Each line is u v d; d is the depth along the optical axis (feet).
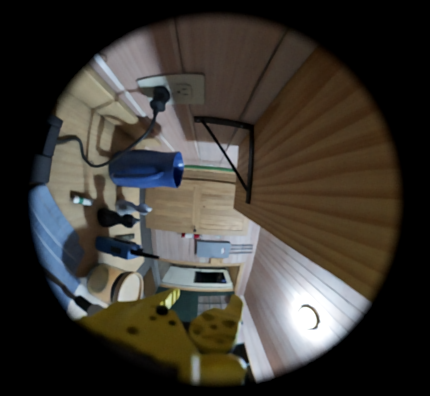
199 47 0.185
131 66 0.202
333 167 0.185
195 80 0.354
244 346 2.759
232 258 7.228
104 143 0.538
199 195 5.921
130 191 1.002
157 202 5.783
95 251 0.498
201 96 0.473
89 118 0.330
